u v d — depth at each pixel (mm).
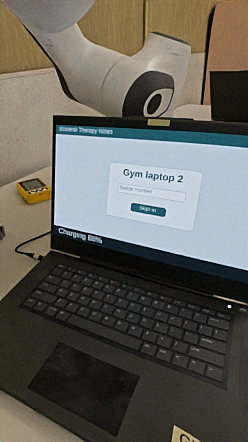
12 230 640
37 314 405
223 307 392
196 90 2236
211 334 356
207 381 304
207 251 399
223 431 268
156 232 428
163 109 457
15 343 366
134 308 401
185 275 423
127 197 438
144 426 272
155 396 295
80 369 329
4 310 416
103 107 447
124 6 1219
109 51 441
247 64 2081
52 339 368
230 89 1259
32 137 970
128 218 445
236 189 364
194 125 371
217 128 358
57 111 1037
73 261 504
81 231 493
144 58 418
